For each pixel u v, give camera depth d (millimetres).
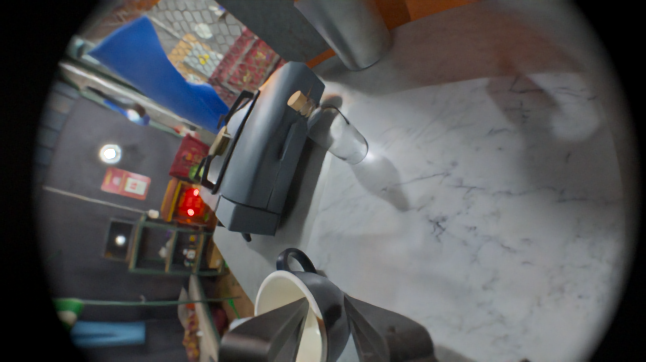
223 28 2155
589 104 62
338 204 190
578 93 67
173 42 1657
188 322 1140
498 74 115
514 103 102
